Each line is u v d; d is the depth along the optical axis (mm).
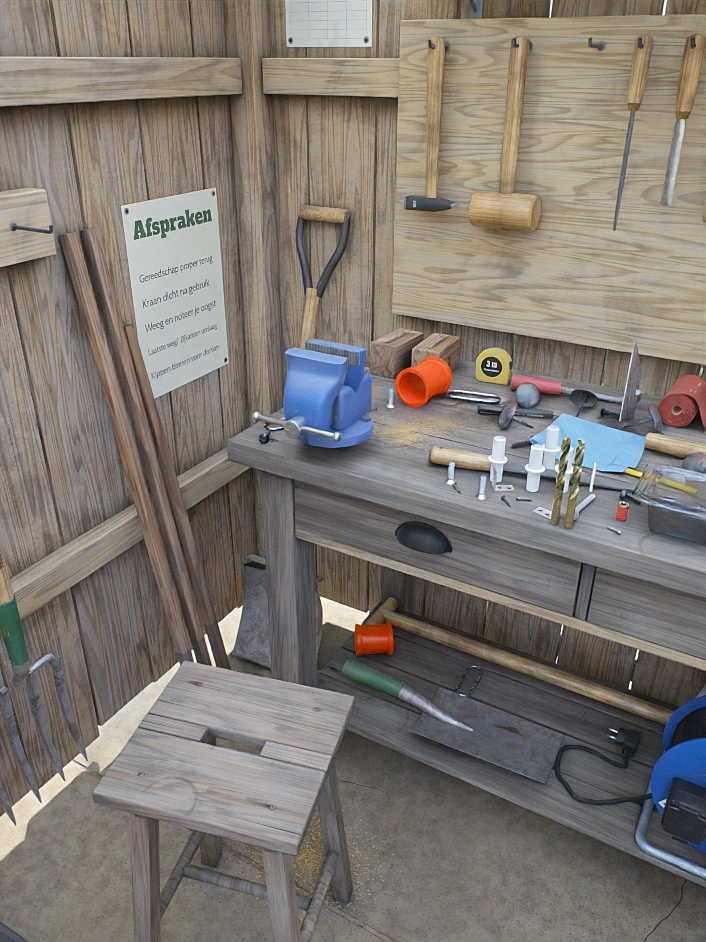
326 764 1194
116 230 1556
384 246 1780
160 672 2038
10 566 1525
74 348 1535
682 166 1363
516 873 1600
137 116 1533
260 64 1704
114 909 1528
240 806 1126
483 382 1617
